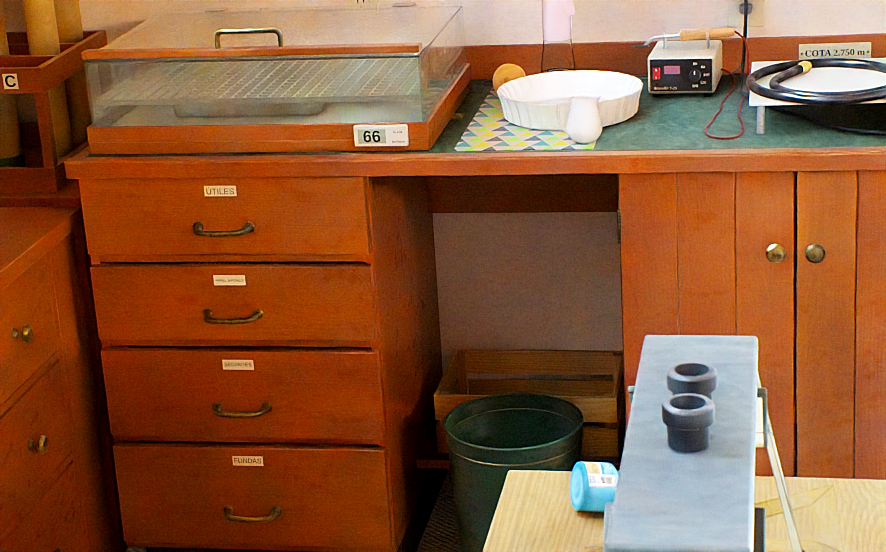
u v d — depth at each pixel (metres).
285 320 3.406
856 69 3.374
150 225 3.393
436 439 3.831
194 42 3.435
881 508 1.840
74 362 3.526
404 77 3.405
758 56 3.673
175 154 3.361
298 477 3.510
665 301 3.256
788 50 3.659
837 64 3.390
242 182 3.331
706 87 3.503
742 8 3.623
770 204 3.163
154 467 3.561
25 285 3.294
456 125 3.436
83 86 3.835
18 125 3.784
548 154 3.197
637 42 3.709
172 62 3.320
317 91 3.346
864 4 3.615
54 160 3.597
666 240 3.219
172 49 3.315
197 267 3.404
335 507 3.517
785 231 3.174
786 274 3.199
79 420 3.552
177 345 3.489
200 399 3.494
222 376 3.469
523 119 3.366
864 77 3.311
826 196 3.141
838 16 3.631
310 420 3.465
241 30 3.278
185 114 3.490
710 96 3.518
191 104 3.478
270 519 3.514
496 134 3.349
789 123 3.289
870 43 3.624
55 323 3.434
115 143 3.383
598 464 1.854
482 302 3.970
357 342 3.417
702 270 3.225
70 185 3.657
